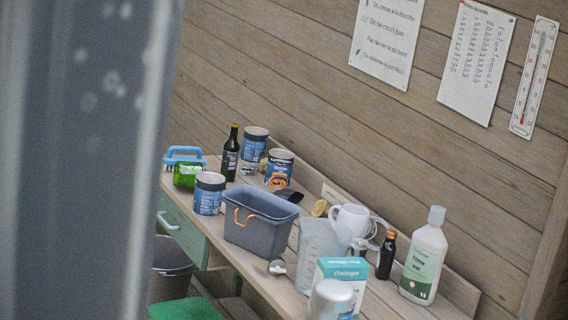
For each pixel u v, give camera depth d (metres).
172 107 3.784
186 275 3.211
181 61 3.673
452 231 2.190
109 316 0.175
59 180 0.148
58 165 0.147
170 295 3.203
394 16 2.348
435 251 2.039
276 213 2.260
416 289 2.093
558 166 1.858
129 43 0.151
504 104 1.999
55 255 0.154
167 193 2.565
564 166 1.826
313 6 2.723
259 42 3.048
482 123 2.059
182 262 3.392
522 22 1.927
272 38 2.964
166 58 0.168
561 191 1.838
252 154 2.866
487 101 2.042
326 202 2.526
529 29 1.909
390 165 2.412
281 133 2.944
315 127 2.751
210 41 3.409
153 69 0.163
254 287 2.100
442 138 2.206
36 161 0.143
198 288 3.580
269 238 2.172
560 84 1.841
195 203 2.398
